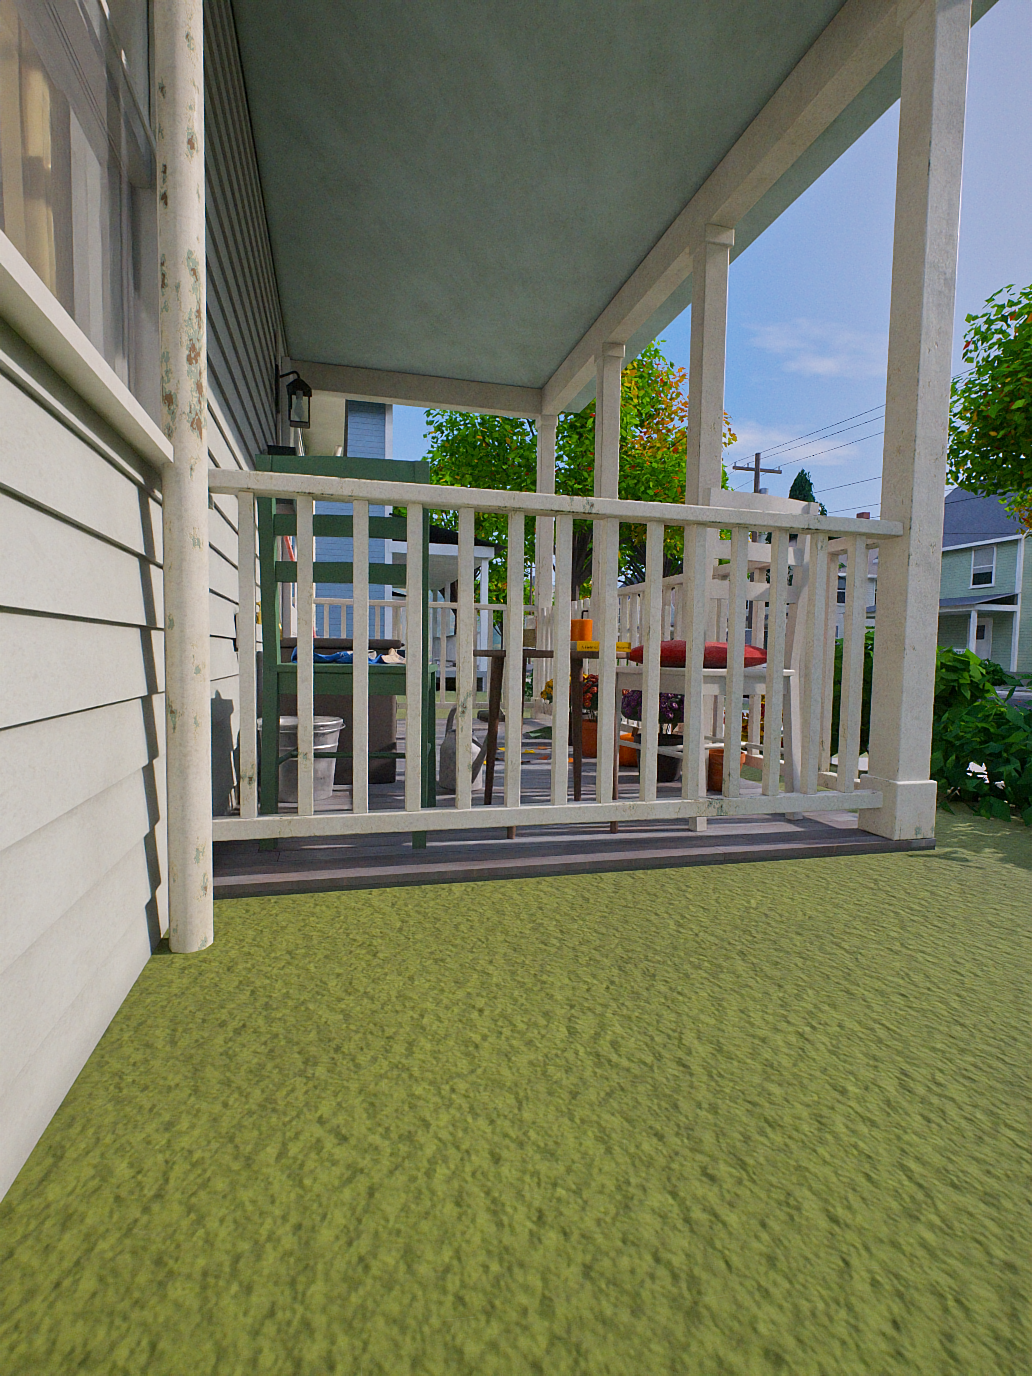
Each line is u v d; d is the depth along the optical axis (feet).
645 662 5.537
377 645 8.111
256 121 8.211
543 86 7.640
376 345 14.150
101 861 2.966
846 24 6.594
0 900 2.102
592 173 9.005
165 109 3.520
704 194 9.135
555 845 5.701
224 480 4.558
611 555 5.347
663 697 8.428
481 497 4.998
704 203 9.135
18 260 1.853
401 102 7.893
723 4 6.648
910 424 5.880
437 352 14.434
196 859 3.791
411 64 7.381
